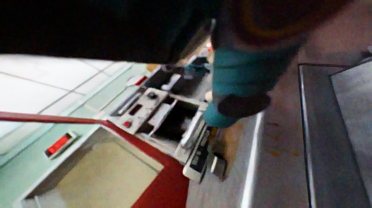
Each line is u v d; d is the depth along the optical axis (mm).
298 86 100
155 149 649
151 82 835
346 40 128
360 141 63
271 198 58
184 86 1012
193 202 146
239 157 88
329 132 73
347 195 54
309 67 114
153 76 855
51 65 910
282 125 80
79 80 1140
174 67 509
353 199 53
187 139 159
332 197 55
